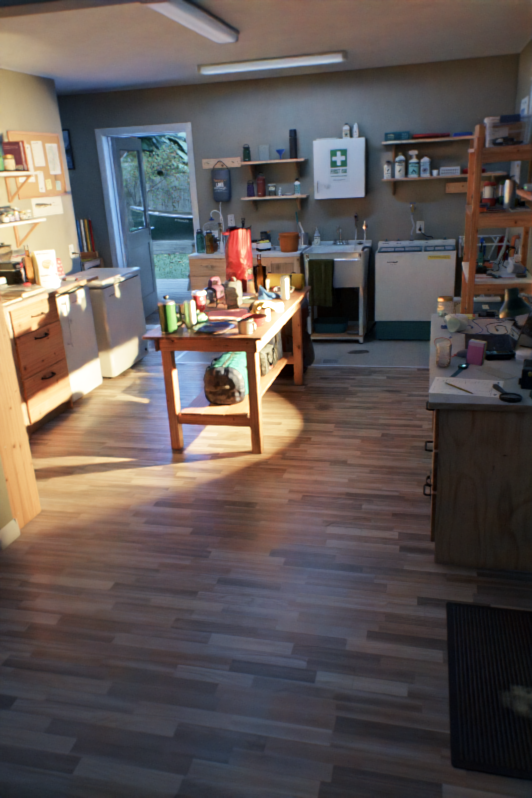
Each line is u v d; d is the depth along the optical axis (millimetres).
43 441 4404
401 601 2613
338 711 2111
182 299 9029
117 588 2796
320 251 6536
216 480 3712
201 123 6548
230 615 2586
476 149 3749
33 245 5426
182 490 3618
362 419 4473
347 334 6348
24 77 5253
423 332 6267
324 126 6283
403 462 3805
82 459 4089
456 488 2710
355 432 4264
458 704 2104
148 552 3046
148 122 6670
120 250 7302
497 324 3709
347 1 3520
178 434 4108
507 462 2620
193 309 3908
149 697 2209
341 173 6229
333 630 2473
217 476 3760
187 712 2140
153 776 1925
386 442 4087
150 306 8163
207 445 4191
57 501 3576
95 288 5371
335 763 1932
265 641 2435
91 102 6742
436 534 2803
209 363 5967
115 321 5559
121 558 3011
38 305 4474
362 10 3751
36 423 4605
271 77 6251
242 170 6605
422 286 6121
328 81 6145
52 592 2796
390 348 6120
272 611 2596
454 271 6008
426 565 2834
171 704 2175
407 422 4379
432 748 1964
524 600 2583
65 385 4836
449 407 2581
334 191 6299
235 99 6395
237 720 2098
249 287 4907
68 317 4822
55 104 5683
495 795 1815
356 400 4835
